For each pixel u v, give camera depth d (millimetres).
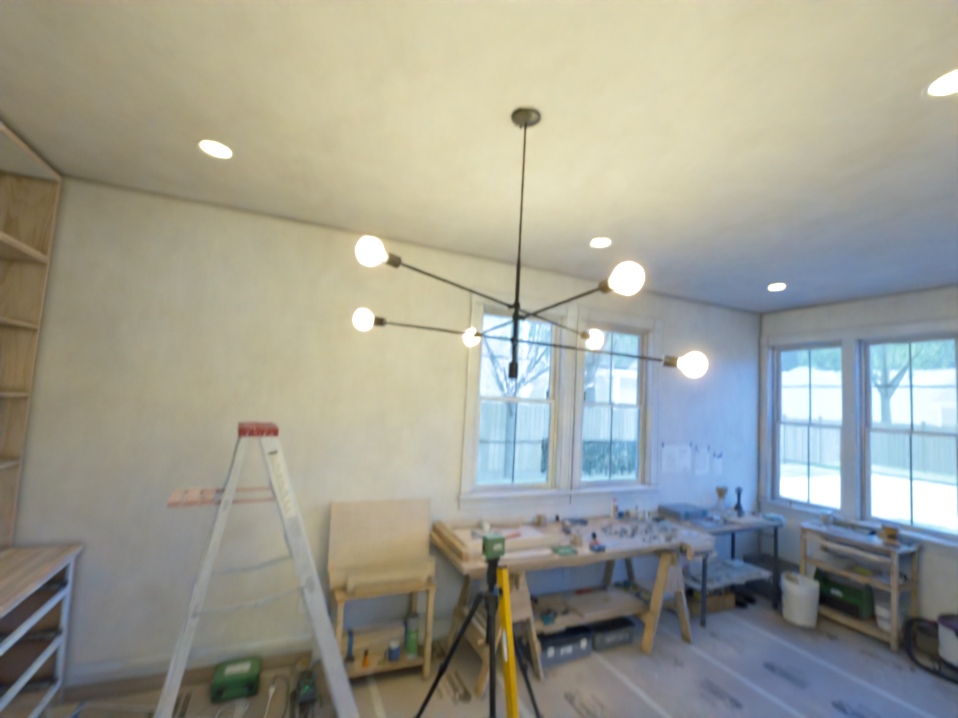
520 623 3089
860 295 4163
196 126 2009
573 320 4042
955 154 1865
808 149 1914
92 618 2514
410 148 2109
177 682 1769
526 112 1768
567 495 3911
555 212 2741
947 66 1399
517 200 2605
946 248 2894
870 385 4233
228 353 2887
